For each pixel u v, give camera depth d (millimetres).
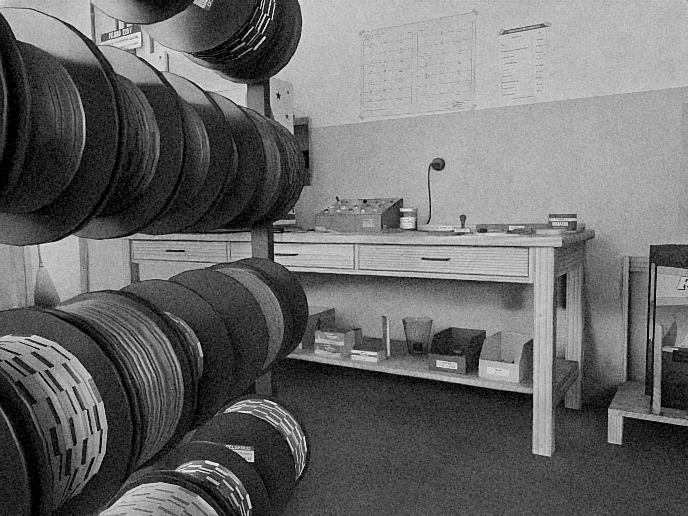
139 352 396
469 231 2210
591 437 2042
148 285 523
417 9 2661
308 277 3109
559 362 2291
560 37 2345
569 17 2321
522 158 2462
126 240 2934
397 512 1554
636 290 2269
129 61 423
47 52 346
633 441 2001
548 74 2379
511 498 1620
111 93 340
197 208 510
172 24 600
